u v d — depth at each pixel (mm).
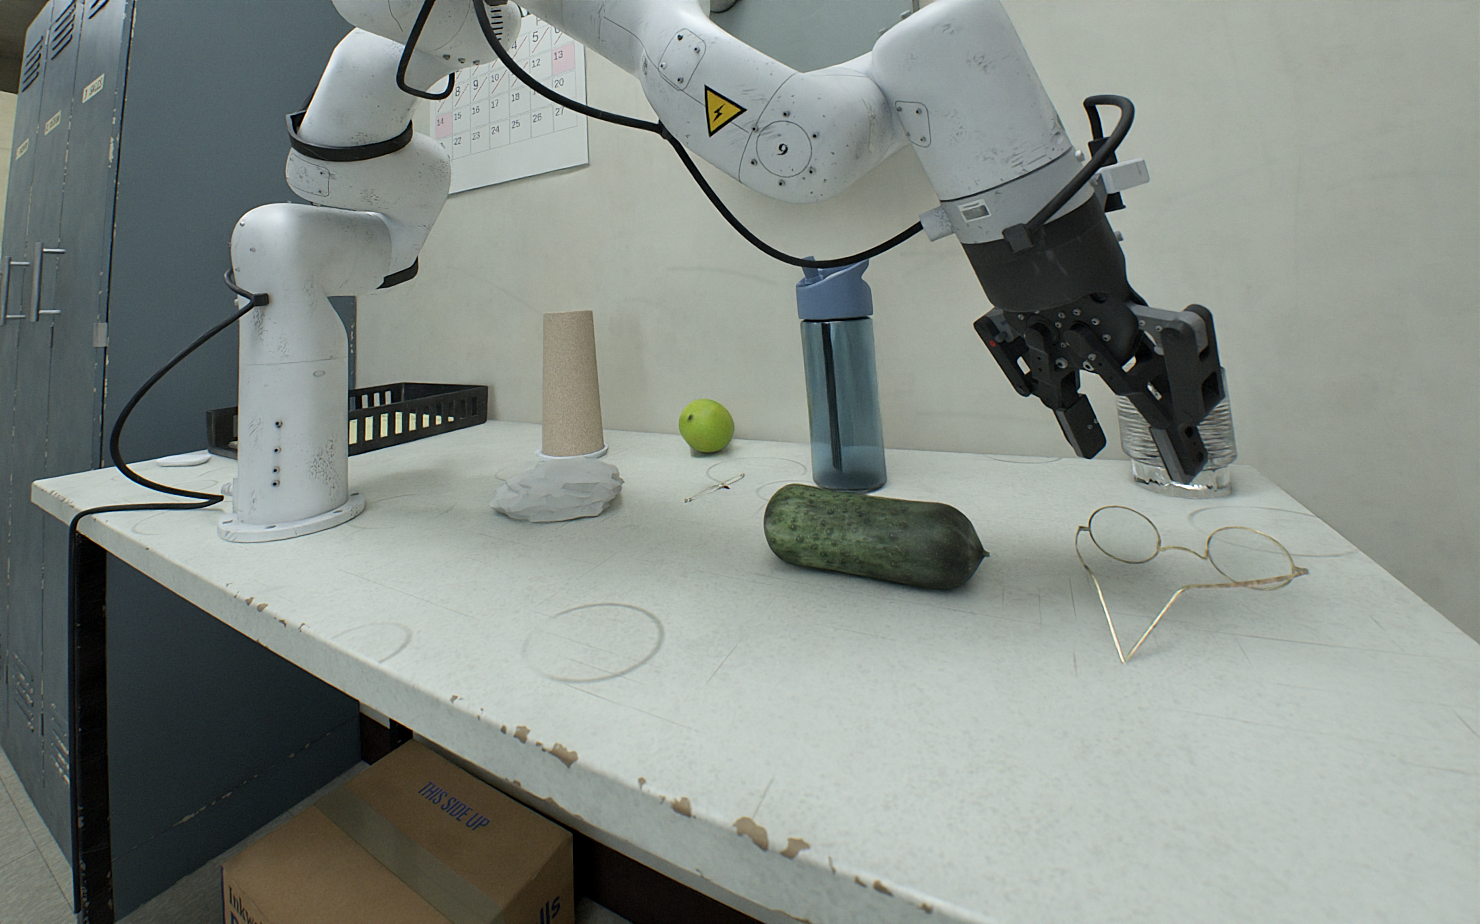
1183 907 149
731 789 211
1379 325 485
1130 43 605
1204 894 152
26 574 1058
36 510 1041
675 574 397
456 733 268
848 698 258
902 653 289
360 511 553
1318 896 145
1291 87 532
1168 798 186
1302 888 148
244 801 974
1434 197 472
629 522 501
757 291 805
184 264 1023
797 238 782
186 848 891
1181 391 276
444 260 1154
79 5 1171
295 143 513
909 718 242
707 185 397
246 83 1149
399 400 1130
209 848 917
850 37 683
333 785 1093
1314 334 509
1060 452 607
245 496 507
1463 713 200
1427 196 474
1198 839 169
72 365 970
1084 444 355
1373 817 166
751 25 752
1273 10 543
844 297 558
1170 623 289
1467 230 459
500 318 1058
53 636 942
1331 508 490
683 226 875
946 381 672
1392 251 484
